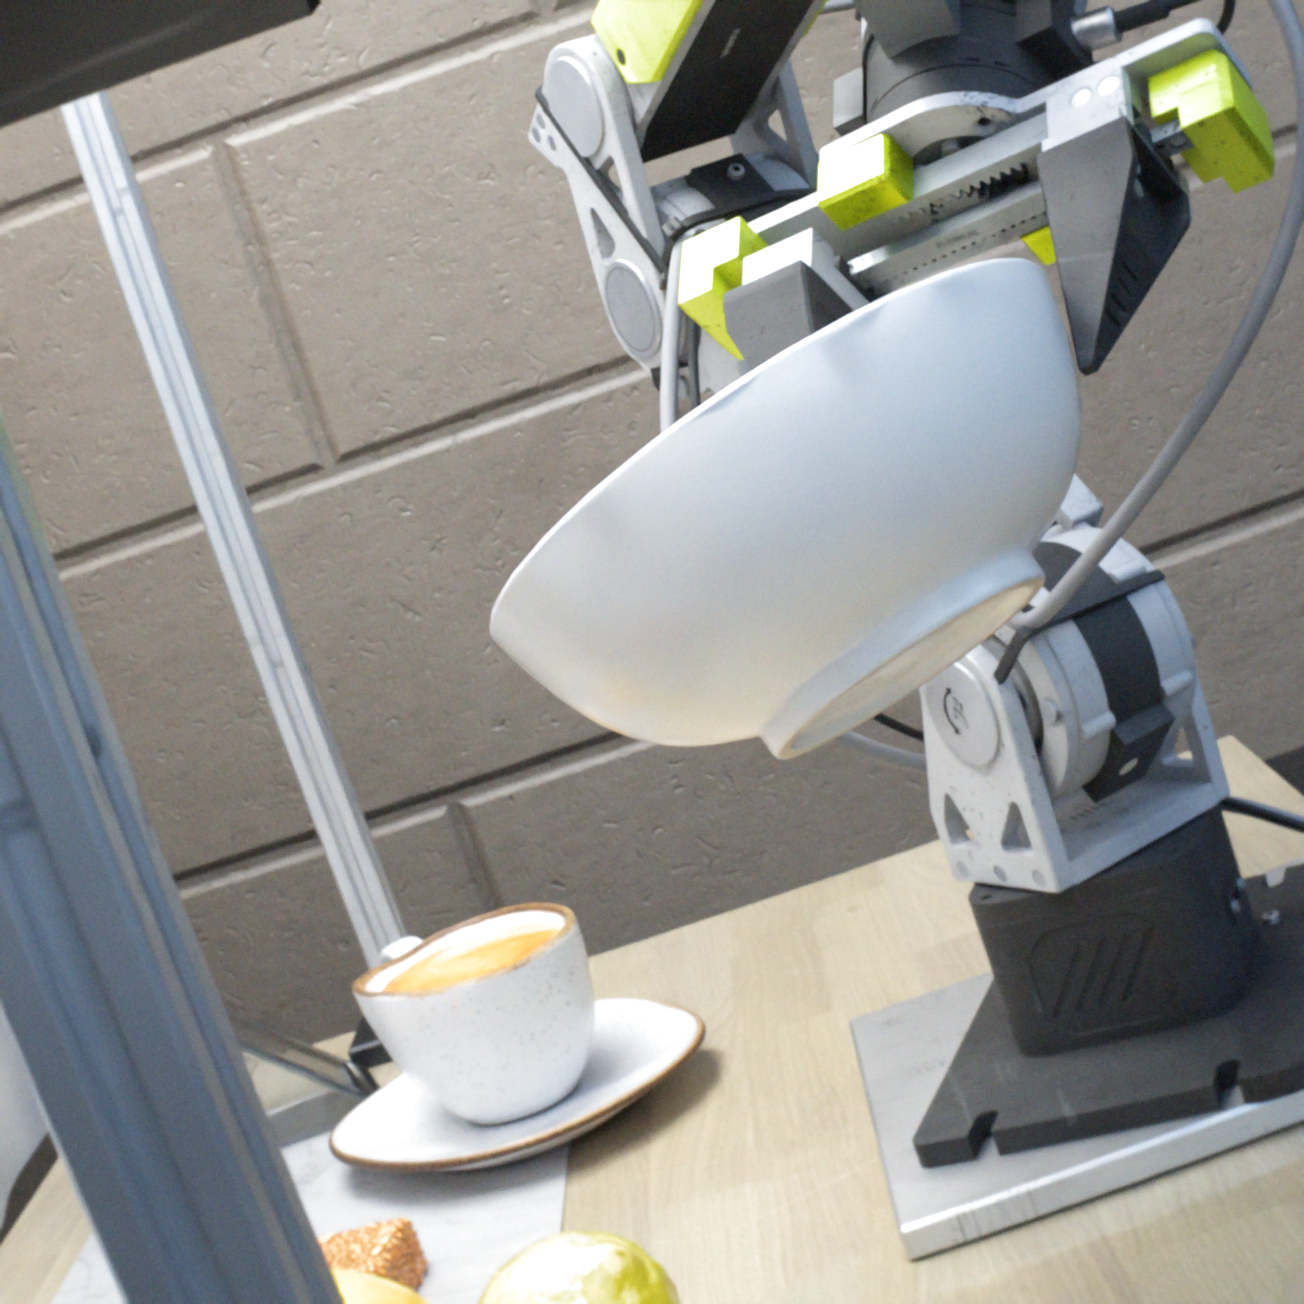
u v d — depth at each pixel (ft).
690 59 2.596
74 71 0.838
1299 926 2.549
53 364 4.408
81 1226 3.135
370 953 3.527
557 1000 2.897
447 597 4.420
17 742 0.822
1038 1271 2.107
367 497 4.412
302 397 4.403
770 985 3.246
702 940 3.576
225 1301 0.849
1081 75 1.985
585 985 2.948
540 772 4.436
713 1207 2.529
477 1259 2.578
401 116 4.370
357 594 4.423
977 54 2.055
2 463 0.861
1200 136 1.911
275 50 4.367
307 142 4.376
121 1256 0.833
